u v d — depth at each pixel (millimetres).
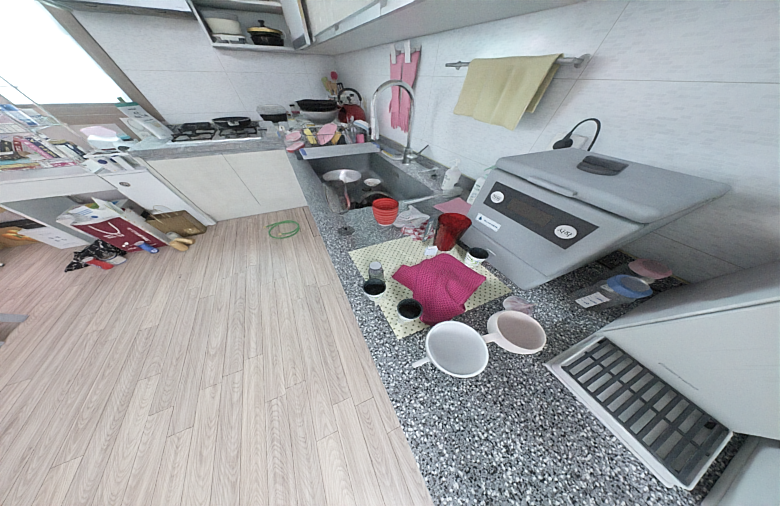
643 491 241
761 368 224
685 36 320
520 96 508
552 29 450
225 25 1168
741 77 295
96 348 1024
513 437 275
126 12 1101
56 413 828
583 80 438
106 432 787
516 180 363
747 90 295
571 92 463
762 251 333
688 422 279
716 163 339
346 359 1002
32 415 823
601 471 253
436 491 238
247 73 1502
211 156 1426
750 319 218
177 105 1501
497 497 236
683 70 332
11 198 1213
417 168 1068
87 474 705
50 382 910
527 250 399
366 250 562
